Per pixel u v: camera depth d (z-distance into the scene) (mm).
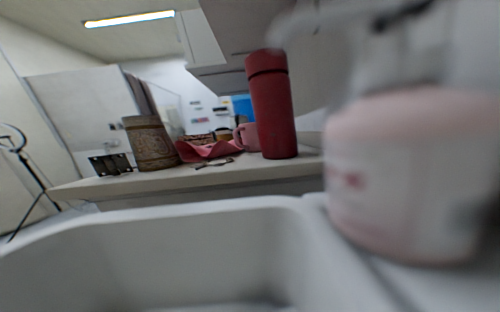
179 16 584
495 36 72
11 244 128
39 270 128
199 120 3039
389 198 63
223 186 240
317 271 92
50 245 137
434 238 62
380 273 70
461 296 58
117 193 221
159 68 2771
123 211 168
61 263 138
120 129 1797
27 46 1737
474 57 79
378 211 68
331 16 63
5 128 1476
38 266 128
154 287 150
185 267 148
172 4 1699
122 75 1647
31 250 128
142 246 149
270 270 145
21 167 1527
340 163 77
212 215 145
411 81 60
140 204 250
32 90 1694
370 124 60
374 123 59
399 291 62
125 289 151
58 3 1541
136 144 258
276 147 237
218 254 147
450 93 53
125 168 271
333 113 245
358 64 170
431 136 51
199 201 249
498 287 60
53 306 126
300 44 327
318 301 88
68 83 1673
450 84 91
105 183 218
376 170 63
